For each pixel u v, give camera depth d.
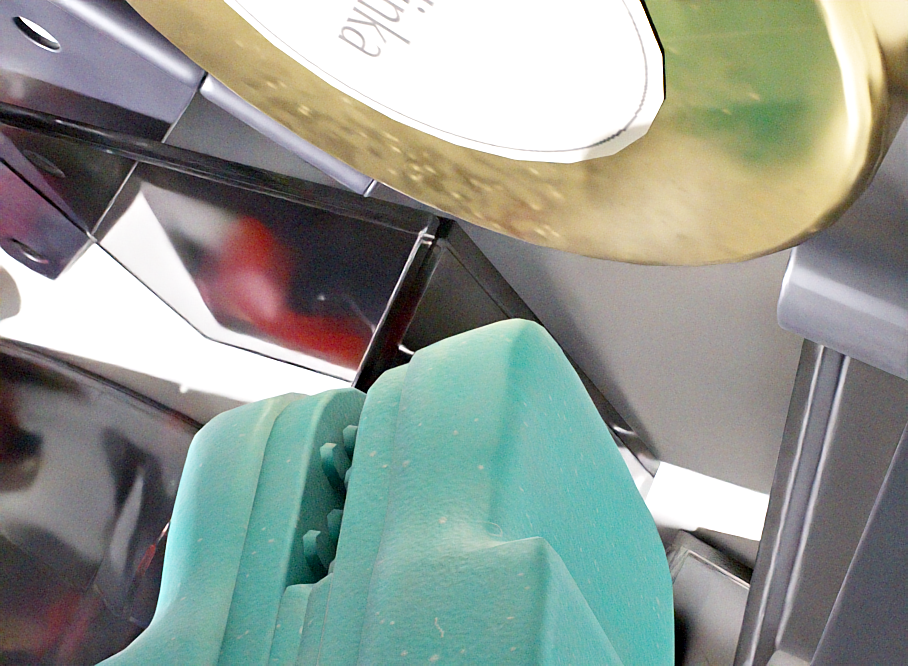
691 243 0.163
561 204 0.168
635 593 0.158
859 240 0.214
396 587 0.136
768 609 0.279
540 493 0.146
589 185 0.163
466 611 0.132
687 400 0.310
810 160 0.147
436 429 0.147
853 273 0.215
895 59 0.139
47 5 0.265
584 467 0.156
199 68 0.243
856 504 0.270
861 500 0.269
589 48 0.147
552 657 0.129
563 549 0.147
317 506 0.151
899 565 0.227
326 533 0.151
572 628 0.133
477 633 0.130
